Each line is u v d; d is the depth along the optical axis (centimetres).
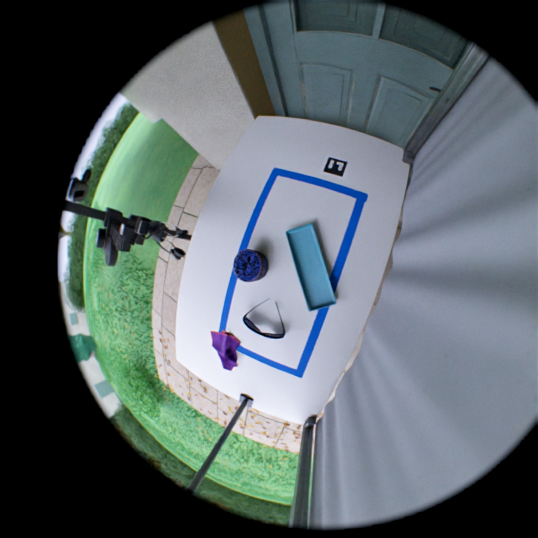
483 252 15.5
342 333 49.7
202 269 50.6
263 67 32.5
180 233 33.9
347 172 51.6
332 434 31.4
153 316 123.2
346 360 49.3
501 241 12.1
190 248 50.9
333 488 10.6
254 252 44.8
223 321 49.8
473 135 15.9
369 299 50.0
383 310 43.2
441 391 12.8
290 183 51.5
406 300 32.9
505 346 7.5
